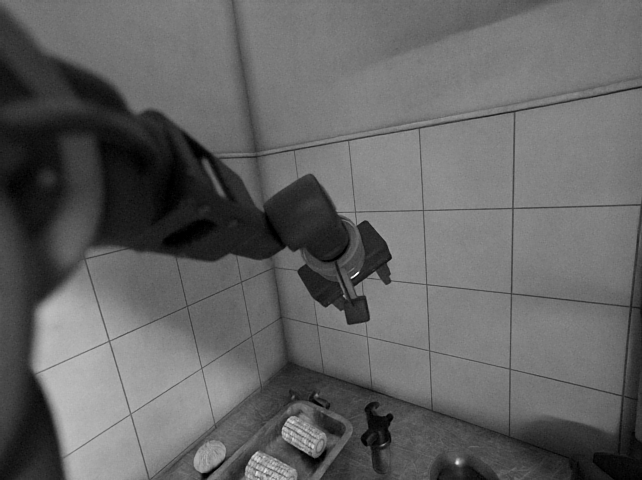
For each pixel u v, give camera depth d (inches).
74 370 19.90
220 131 28.54
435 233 23.48
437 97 21.35
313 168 28.28
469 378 24.74
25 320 2.15
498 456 22.64
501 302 22.01
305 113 27.62
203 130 27.12
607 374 19.58
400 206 24.52
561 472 21.18
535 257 20.17
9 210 2.02
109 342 21.44
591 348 19.69
